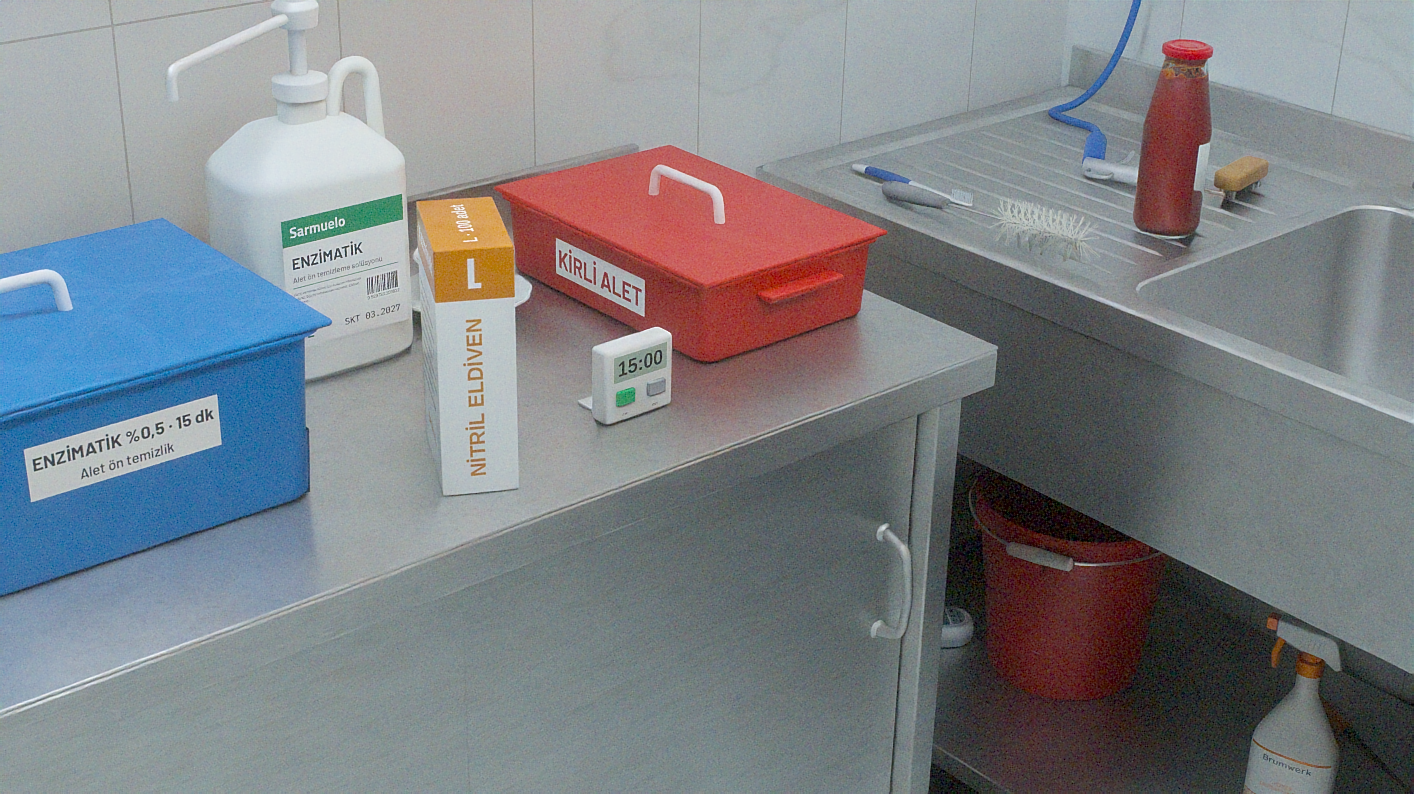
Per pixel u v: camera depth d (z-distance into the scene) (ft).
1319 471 6.463
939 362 6.444
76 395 4.873
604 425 5.970
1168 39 8.972
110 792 4.976
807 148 8.537
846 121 8.639
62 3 6.150
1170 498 6.985
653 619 6.199
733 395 6.182
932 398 6.435
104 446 5.015
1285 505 6.605
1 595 4.991
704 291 6.261
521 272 7.084
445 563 5.292
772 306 6.466
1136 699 8.778
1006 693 8.800
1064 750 8.416
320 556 5.223
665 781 6.508
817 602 6.714
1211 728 8.586
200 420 5.176
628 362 5.921
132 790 5.018
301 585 5.087
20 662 4.737
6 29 6.063
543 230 6.865
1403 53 8.089
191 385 5.122
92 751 4.898
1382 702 8.797
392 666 5.453
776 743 6.832
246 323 5.250
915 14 8.695
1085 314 7.040
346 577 5.128
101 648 4.800
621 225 6.652
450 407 5.427
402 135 7.145
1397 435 6.176
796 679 6.783
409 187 7.243
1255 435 6.625
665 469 5.727
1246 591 6.830
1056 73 9.479
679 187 7.014
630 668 6.207
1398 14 8.061
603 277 6.652
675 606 6.246
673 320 6.424
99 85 6.322
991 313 7.426
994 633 8.856
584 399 6.103
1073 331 7.132
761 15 8.096
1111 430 7.116
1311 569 6.592
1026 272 7.209
